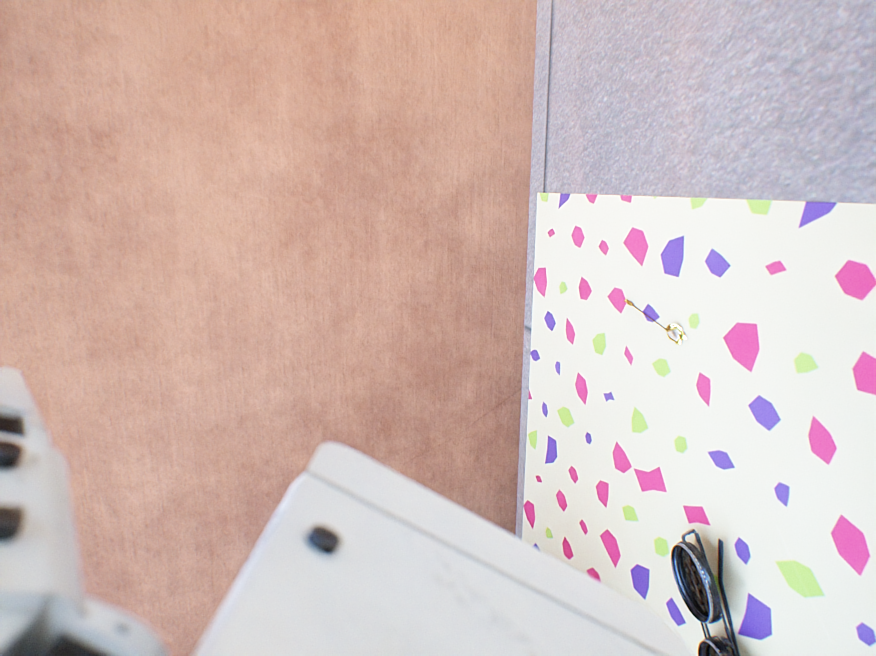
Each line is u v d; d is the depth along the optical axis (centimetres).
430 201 72.6
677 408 45.9
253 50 62.9
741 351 39.6
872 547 32.0
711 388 42.4
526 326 69.4
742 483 40.3
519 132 74.2
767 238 37.0
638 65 47.5
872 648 32.3
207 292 66.8
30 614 5.5
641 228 48.5
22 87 57.2
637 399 50.5
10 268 60.3
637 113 48.1
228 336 68.6
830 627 34.6
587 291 56.6
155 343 66.2
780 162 35.9
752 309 38.5
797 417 35.9
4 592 5.3
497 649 7.4
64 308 62.6
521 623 8.5
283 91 64.7
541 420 67.2
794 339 35.7
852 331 32.2
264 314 69.3
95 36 58.2
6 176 58.4
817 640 35.5
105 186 61.3
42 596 5.6
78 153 59.9
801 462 35.8
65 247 61.4
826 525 34.5
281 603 6.0
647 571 50.8
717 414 42.0
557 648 8.3
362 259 71.5
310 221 68.6
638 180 48.6
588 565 59.8
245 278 67.8
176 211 64.0
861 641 32.9
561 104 58.8
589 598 10.8
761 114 36.9
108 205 61.8
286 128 65.6
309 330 71.4
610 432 54.6
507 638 7.8
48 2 56.4
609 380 54.2
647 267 48.1
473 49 70.1
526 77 72.9
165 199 63.4
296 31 63.8
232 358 69.3
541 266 64.8
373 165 69.5
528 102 73.7
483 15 69.6
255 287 68.3
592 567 59.1
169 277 65.2
